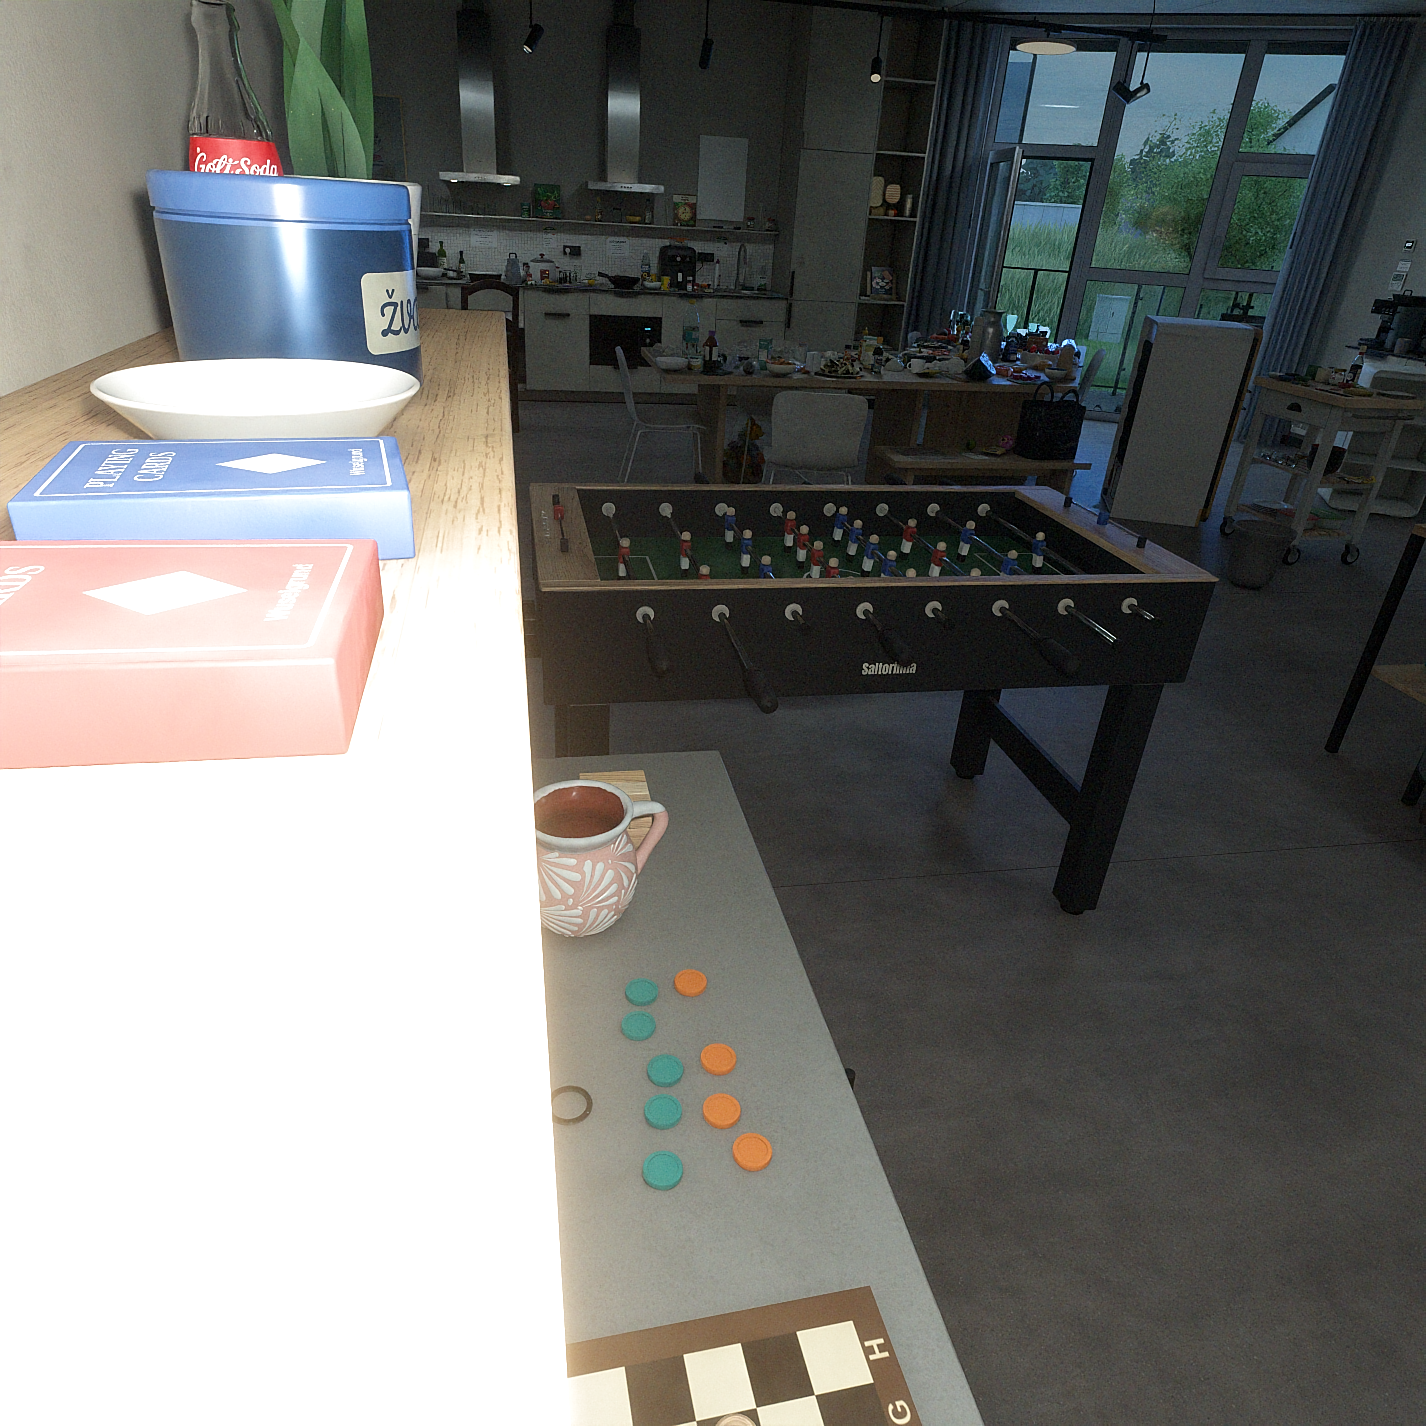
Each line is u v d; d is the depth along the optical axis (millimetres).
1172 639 2116
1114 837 2361
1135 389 5873
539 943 135
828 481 6314
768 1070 829
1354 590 4918
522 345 7910
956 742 3035
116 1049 113
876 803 2894
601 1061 828
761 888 1050
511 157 7798
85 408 409
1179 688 3744
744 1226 701
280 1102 107
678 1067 820
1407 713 3656
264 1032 116
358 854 148
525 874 146
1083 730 3387
